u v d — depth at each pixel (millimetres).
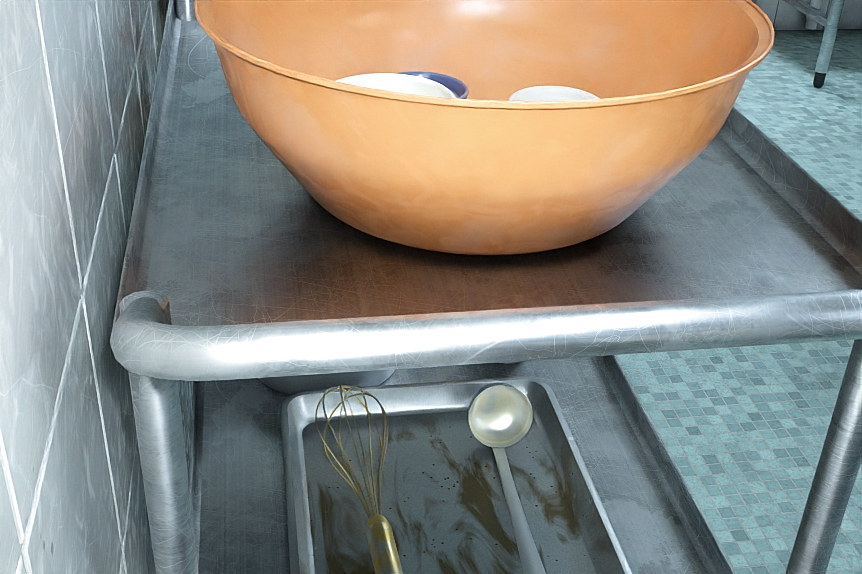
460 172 518
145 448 525
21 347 436
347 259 595
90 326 612
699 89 514
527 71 775
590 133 508
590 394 1040
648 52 729
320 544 848
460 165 515
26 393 441
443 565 834
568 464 925
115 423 690
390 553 803
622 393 1035
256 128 582
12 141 440
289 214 641
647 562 847
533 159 513
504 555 845
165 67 834
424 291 568
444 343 430
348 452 948
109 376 675
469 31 783
